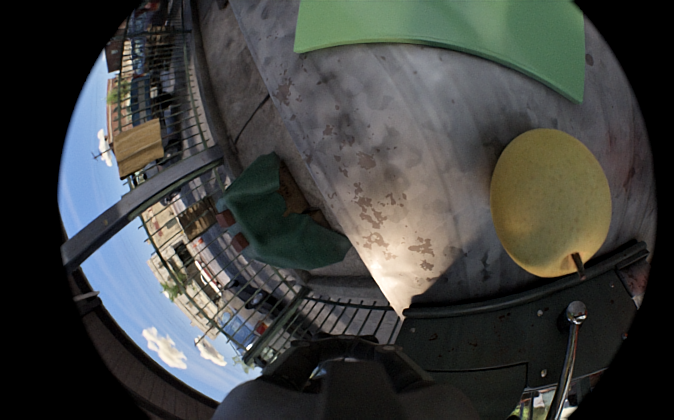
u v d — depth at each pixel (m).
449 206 0.129
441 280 0.168
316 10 0.073
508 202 0.061
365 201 0.160
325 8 0.071
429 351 0.133
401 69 0.094
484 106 0.083
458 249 0.143
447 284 0.167
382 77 0.102
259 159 1.028
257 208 0.972
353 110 0.124
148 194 0.680
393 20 0.066
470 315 0.146
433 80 0.090
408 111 0.109
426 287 0.181
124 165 0.455
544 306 0.084
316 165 0.163
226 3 0.522
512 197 0.058
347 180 0.158
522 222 0.052
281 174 1.212
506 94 0.069
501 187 0.067
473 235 0.130
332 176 0.162
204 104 1.213
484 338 0.109
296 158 1.192
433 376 0.101
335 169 0.157
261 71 0.132
